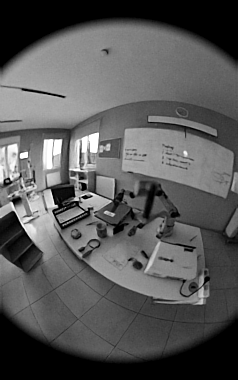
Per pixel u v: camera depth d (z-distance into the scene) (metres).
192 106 0.695
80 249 0.390
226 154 0.641
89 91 0.797
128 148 1.962
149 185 0.287
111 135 2.102
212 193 1.117
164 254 0.330
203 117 0.679
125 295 0.389
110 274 0.284
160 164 1.689
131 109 1.540
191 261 0.227
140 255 0.422
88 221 0.694
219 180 0.939
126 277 0.271
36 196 2.122
